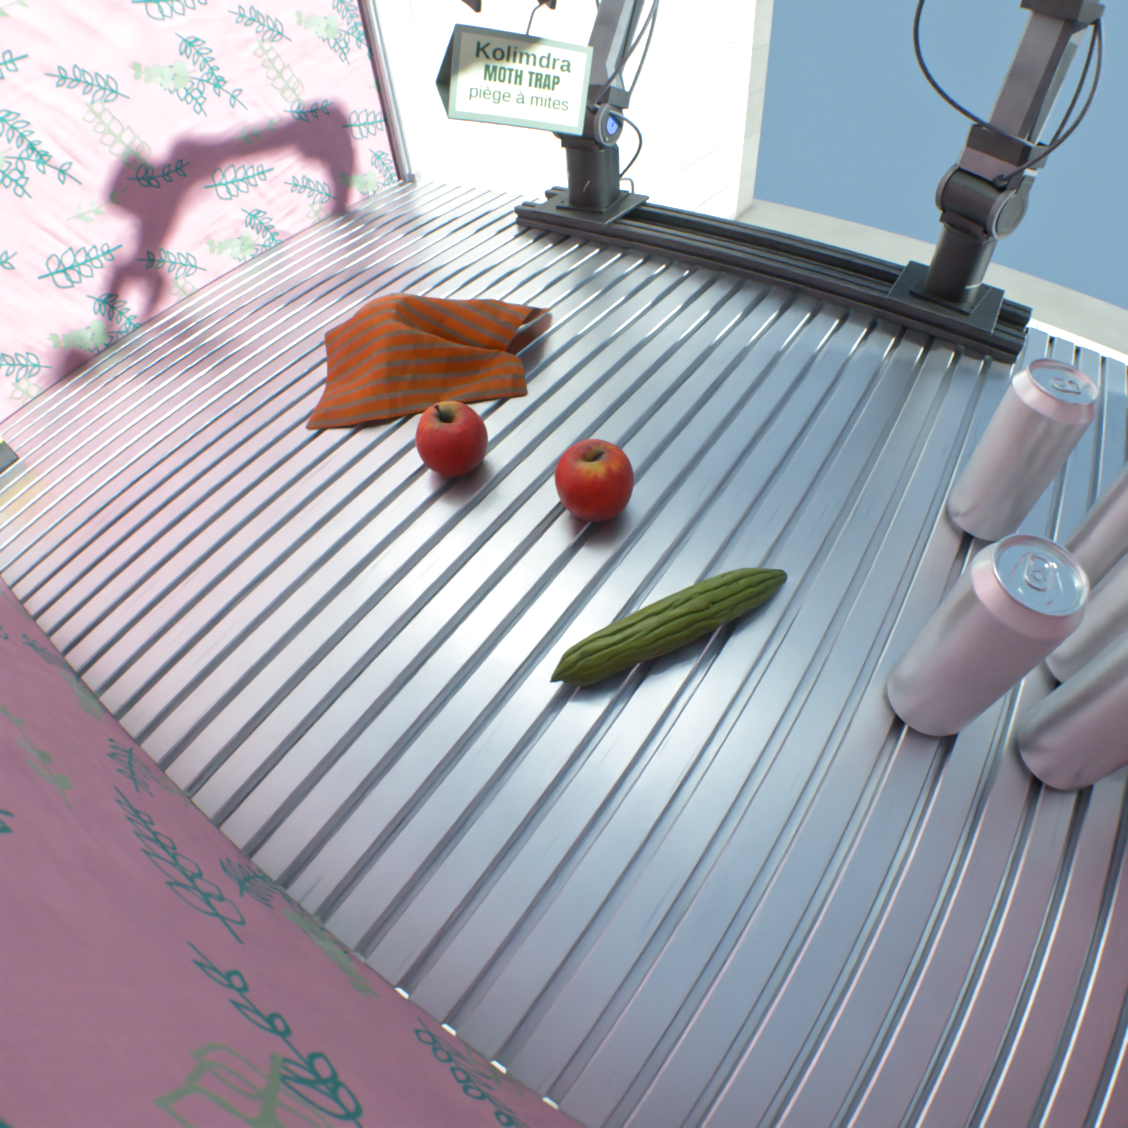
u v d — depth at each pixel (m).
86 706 0.393
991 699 0.342
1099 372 0.641
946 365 0.649
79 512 0.586
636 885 0.358
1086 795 0.366
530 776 0.403
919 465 0.555
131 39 0.603
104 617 0.507
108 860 0.195
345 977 0.282
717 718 0.420
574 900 0.355
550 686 0.442
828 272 0.723
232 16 0.686
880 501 0.530
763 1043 0.299
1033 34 0.443
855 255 0.754
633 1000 0.318
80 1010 0.106
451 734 0.424
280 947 0.255
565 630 0.470
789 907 0.343
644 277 0.785
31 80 0.539
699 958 0.330
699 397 0.626
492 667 0.454
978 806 0.379
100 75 0.600
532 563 0.509
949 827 0.362
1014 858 0.355
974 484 0.466
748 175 2.587
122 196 0.710
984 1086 0.277
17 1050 0.080
